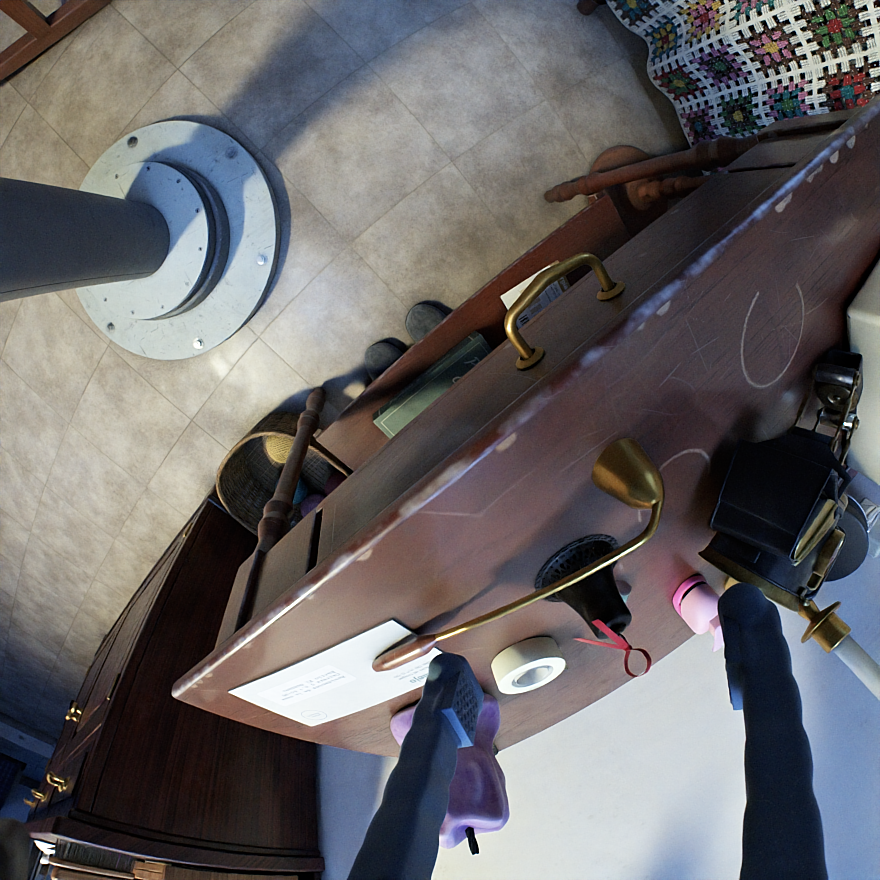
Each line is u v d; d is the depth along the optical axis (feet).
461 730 0.416
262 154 1.877
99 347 2.131
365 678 0.729
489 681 0.871
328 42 1.569
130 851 0.656
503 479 0.541
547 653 0.755
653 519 0.472
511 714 1.054
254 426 2.639
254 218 1.971
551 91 2.021
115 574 3.127
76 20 0.849
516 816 1.077
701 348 0.512
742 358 0.544
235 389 2.626
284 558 0.963
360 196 2.194
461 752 0.728
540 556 0.648
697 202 0.730
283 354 2.603
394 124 1.984
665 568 0.802
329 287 2.457
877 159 0.383
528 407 0.499
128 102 1.367
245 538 2.784
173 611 1.781
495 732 0.833
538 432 0.515
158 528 3.010
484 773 0.681
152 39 1.182
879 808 0.378
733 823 0.638
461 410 0.801
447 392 0.960
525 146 2.224
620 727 1.129
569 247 2.039
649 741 1.022
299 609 0.583
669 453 0.605
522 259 2.024
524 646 0.773
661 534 0.722
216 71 1.472
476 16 1.635
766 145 0.718
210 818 1.052
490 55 1.818
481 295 2.083
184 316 2.135
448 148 2.144
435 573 0.606
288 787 1.508
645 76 2.004
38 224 0.696
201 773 1.208
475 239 2.518
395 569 0.581
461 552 0.595
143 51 1.207
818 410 0.695
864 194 0.423
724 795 0.723
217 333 2.262
